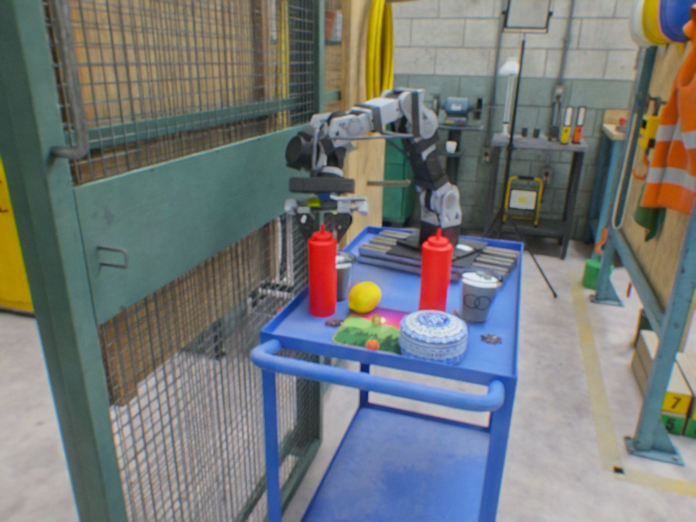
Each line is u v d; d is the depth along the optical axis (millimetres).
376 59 1789
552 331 2770
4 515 1607
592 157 3956
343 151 1074
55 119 638
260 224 1200
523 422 2067
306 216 1049
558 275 3499
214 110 1064
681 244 1862
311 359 1745
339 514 1385
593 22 3669
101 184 723
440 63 4061
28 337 2610
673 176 1759
